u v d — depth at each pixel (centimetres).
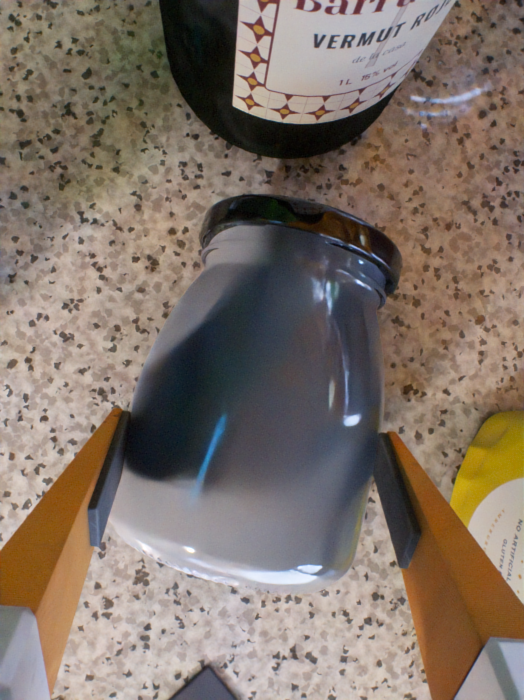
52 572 8.3
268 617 18.1
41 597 7.8
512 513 15.0
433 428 18.8
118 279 18.3
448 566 9.2
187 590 17.9
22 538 8.8
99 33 18.6
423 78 19.4
